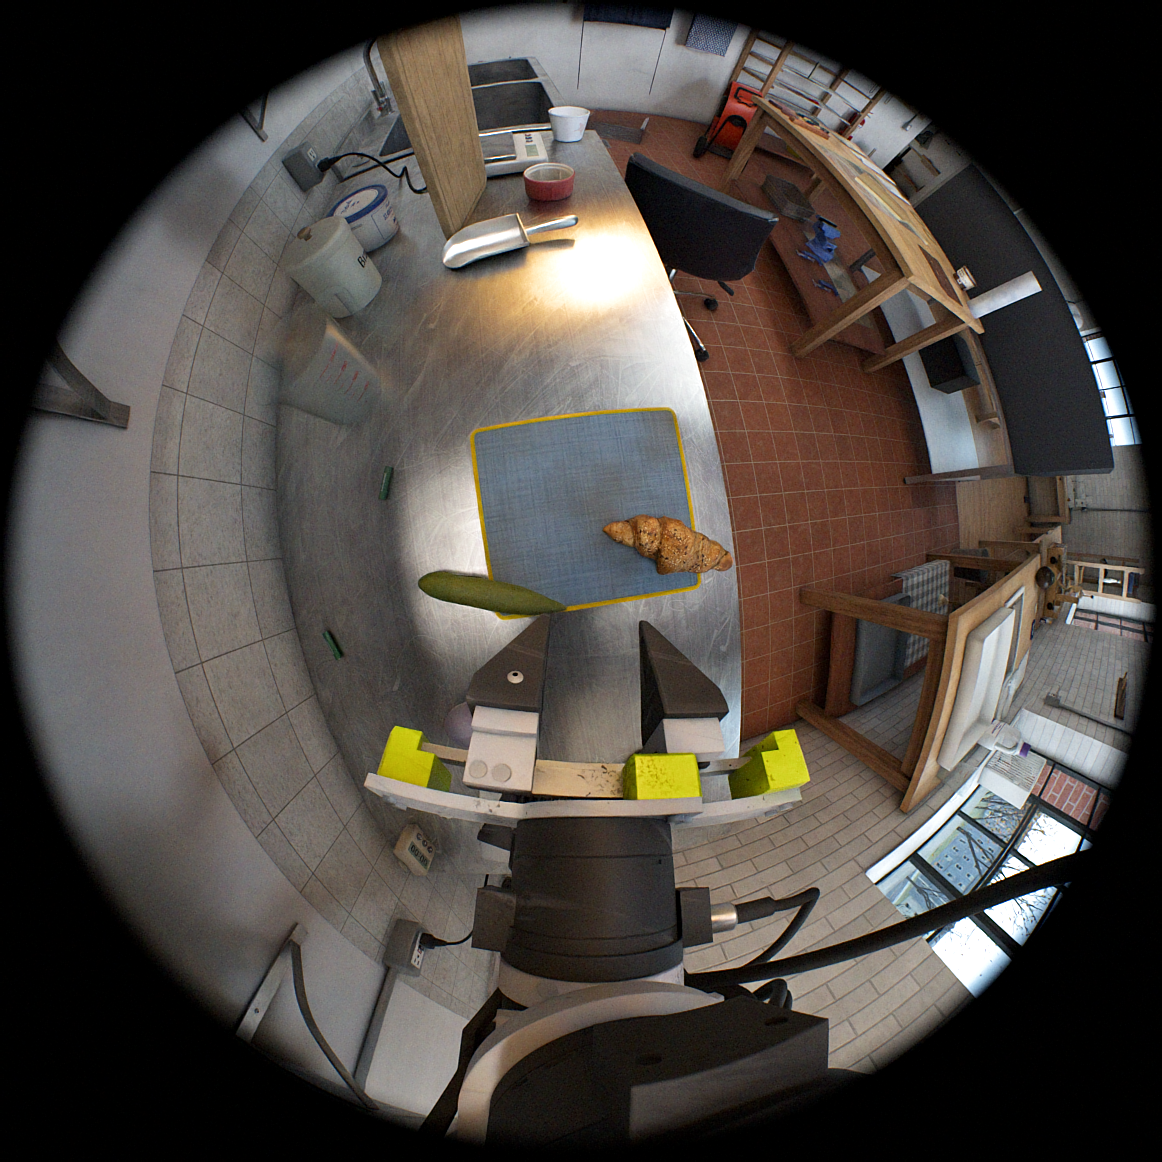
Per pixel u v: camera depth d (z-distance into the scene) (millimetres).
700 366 1232
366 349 339
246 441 281
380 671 389
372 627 383
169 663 151
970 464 1153
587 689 408
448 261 328
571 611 396
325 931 183
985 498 1456
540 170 280
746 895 621
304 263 190
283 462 347
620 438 375
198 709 175
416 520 373
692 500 391
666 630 406
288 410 338
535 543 382
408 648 389
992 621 497
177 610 173
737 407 1262
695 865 804
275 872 177
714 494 392
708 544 359
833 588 1384
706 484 390
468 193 270
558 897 59
